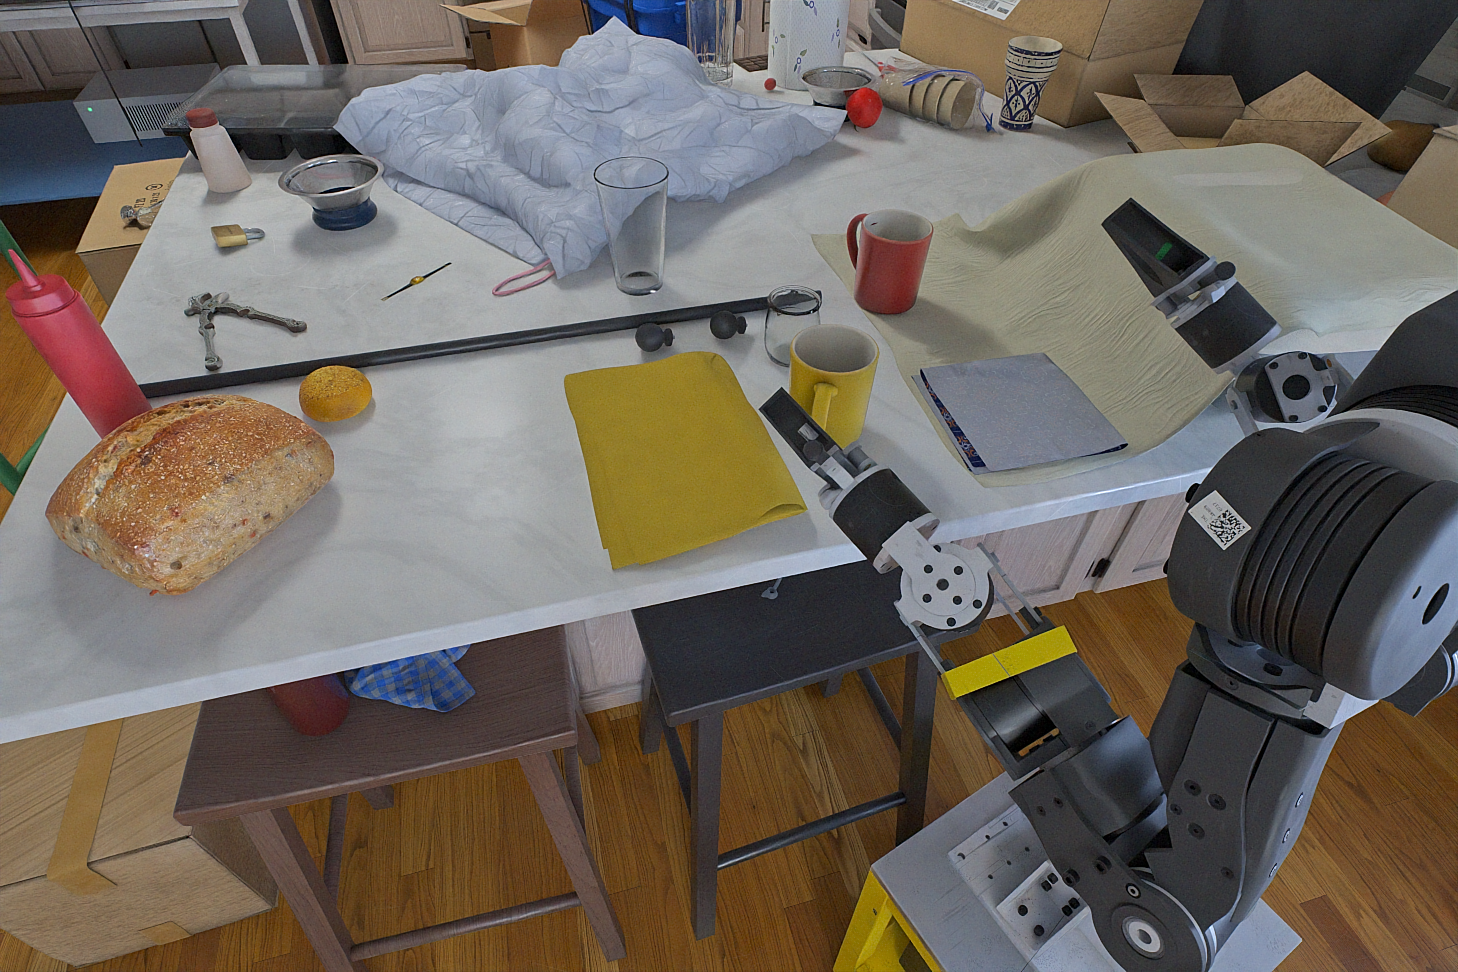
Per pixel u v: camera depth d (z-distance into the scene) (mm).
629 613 1283
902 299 969
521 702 919
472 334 950
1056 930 876
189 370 895
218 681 622
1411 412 373
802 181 1259
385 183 1240
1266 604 352
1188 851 410
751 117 1326
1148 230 646
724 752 1540
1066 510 776
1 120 3165
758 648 980
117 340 935
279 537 720
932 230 934
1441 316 397
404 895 1351
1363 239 822
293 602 668
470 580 687
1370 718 1604
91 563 696
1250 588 354
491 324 966
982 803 995
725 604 1027
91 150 2967
